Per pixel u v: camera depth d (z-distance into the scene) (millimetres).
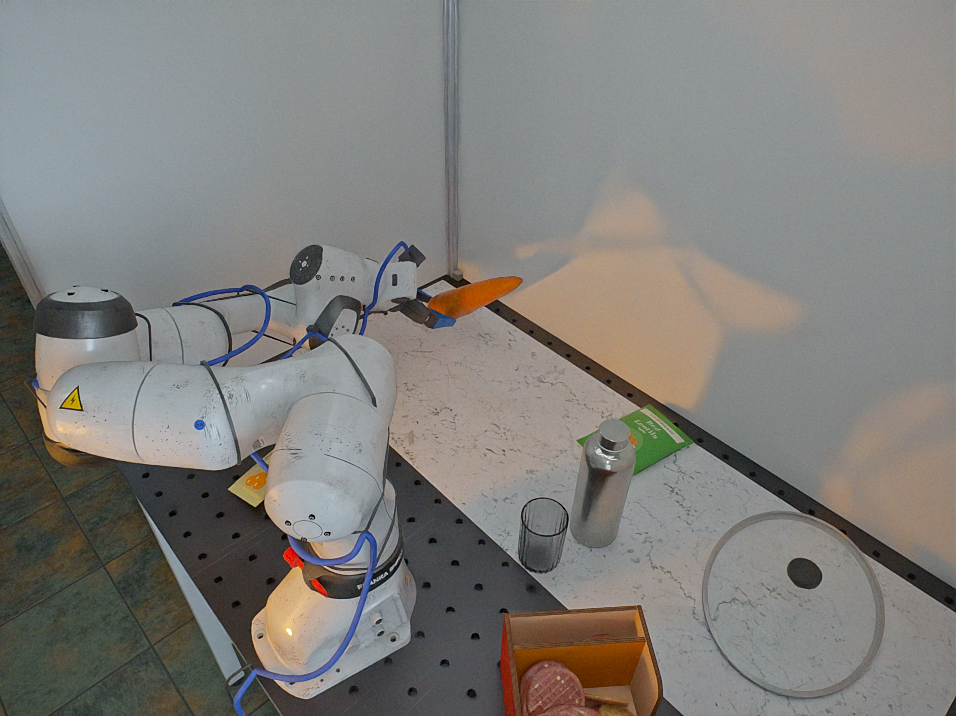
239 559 984
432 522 1039
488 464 1128
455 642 895
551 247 1289
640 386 1271
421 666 870
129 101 928
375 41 1142
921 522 962
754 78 868
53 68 850
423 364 1319
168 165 1007
